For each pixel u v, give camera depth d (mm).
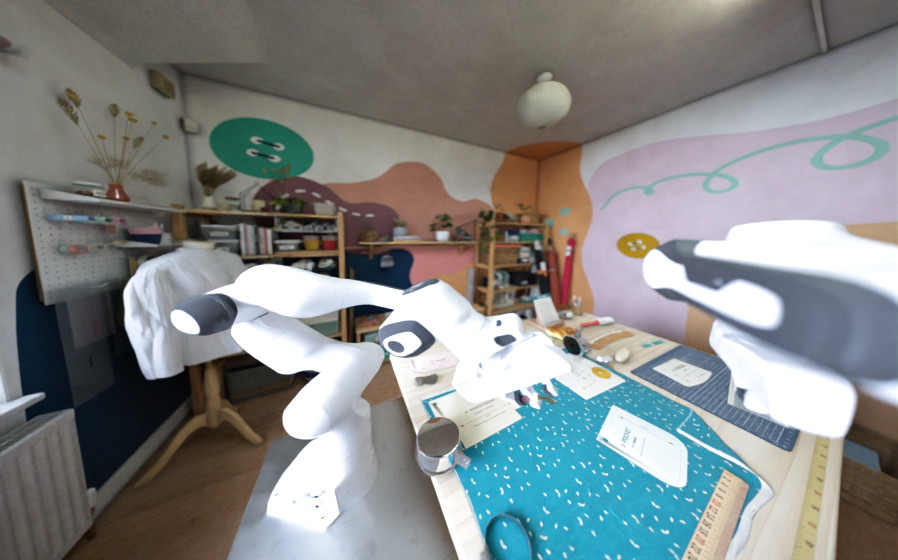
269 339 450
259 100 1601
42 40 765
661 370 783
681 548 338
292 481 455
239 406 1428
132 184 1072
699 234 1653
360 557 382
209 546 791
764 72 1358
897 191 1055
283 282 381
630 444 504
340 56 1270
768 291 116
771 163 1365
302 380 1686
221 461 1084
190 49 1114
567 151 2611
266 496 469
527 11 1003
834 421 194
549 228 2875
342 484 445
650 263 257
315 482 445
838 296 90
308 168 1780
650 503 394
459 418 570
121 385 991
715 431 542
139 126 1119
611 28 1081
